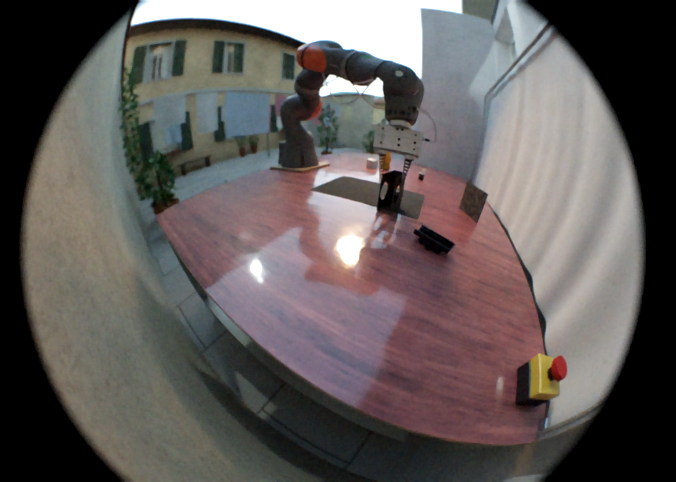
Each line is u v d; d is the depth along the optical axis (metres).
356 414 0.481
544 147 0.242
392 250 0.392
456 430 0.106
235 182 0.807
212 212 0.528
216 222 0.472
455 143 1.360
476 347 0.197
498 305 0.256
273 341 0.218
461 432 0.102
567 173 0.154
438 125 1.358
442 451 0.289
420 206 0.615
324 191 0.676
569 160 0.134
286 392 0.703
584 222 0.105
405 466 0.359
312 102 0.731
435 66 0.980
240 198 0.621
